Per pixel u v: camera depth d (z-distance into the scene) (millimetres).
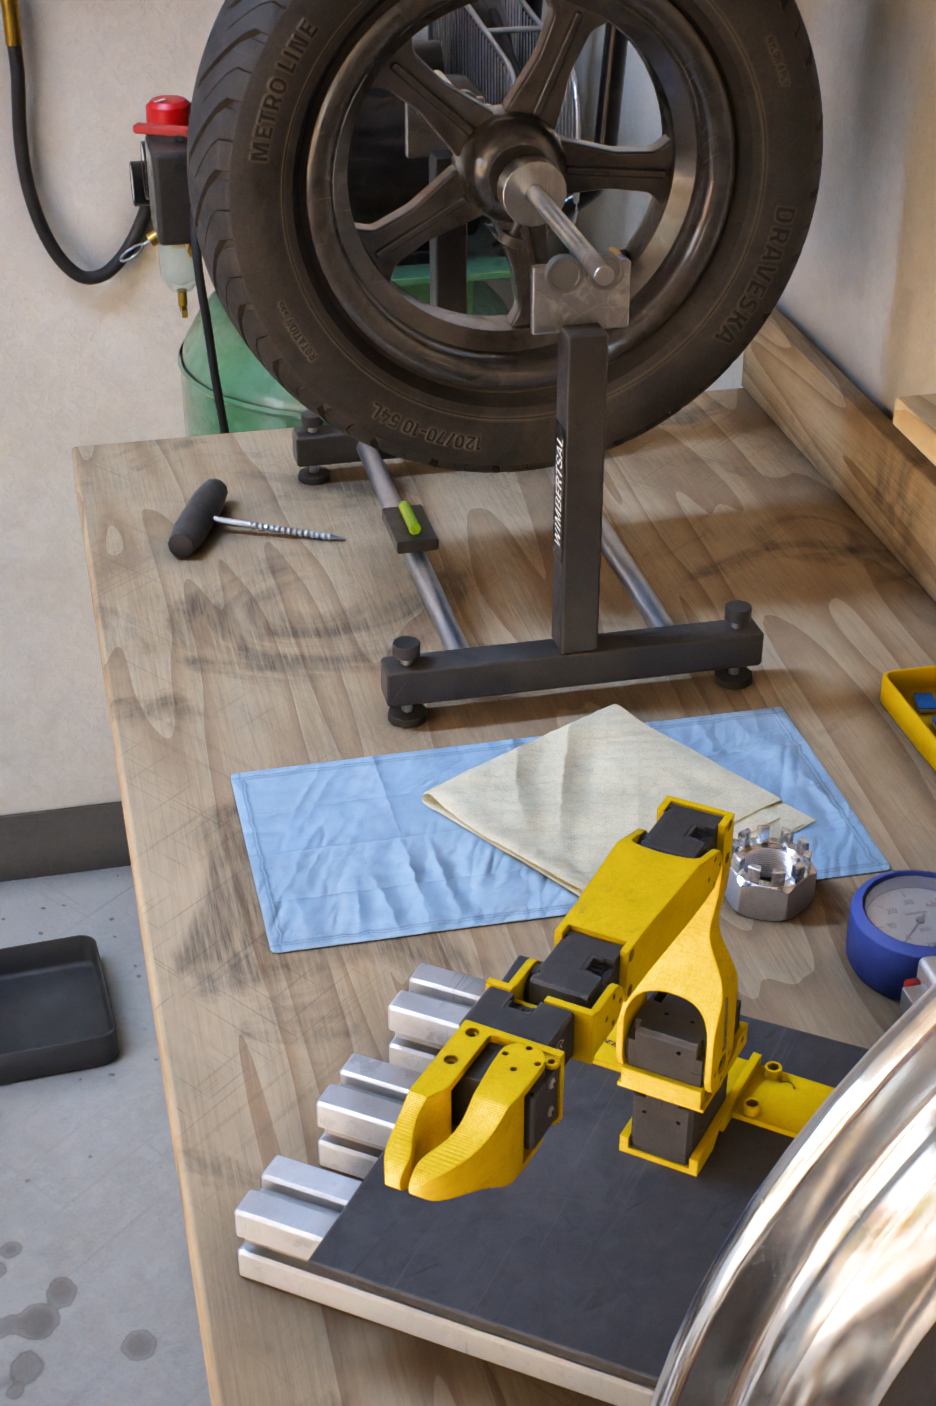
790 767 1284
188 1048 1057
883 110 1523
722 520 1590
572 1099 955
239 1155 990
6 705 2571
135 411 2416
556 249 2430
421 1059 1030
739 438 1725
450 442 1390
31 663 2549
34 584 2498
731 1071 967
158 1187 2212
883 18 1504
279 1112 1016
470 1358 883
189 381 2064
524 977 751
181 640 1428
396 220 1360
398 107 1868
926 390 1505
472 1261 868
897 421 1228
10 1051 2399
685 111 1353
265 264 1301
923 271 1487
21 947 2503
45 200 2272
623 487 1642
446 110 1325
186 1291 2085
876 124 1538
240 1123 1009
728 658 1354
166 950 1128
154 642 1425
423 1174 667
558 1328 837
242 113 1255
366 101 1867
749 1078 957
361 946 1130
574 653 1328
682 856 818
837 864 1195
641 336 1397
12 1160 2248
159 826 1231
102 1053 2368
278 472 1668
